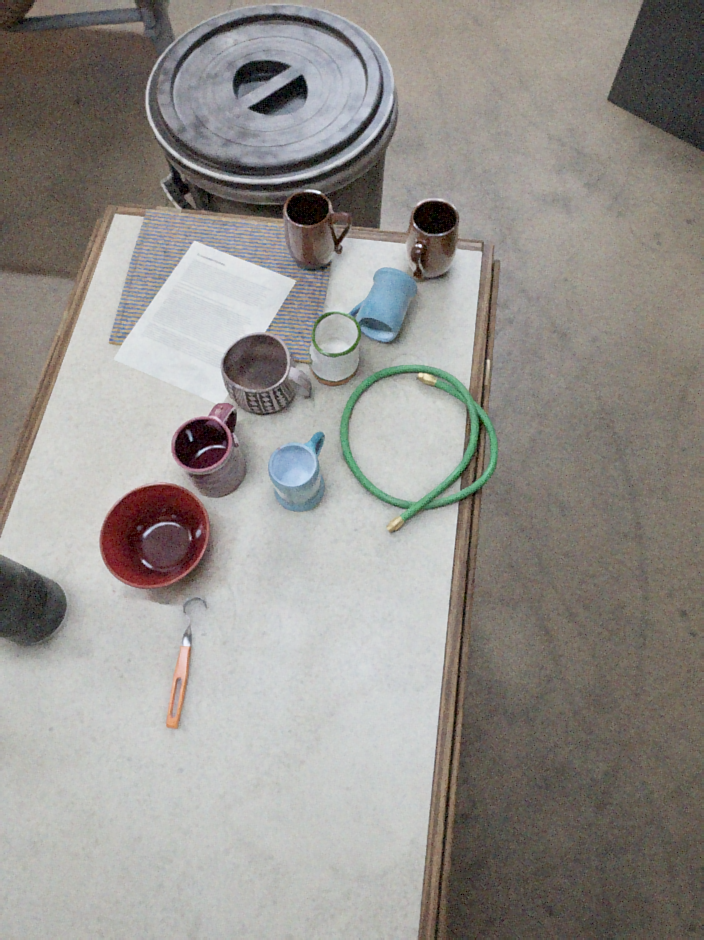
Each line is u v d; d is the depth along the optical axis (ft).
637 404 6.395
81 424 3.674
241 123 4.541
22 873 2.875
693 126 7.429
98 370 3.800
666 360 6.568
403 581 3.317
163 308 3.930
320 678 3.152
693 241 7.099
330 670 3.165
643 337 6.670
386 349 3.816
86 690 3.152
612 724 5.340
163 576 3.191
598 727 5.334
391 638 3.215
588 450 6.227
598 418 6.347
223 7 8.626
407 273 4.011
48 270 7.114
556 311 6.804
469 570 3.354
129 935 2.784
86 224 7.337
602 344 6.649
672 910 4.864
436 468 3.538
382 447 3.589
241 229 4.141
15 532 3.449
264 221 4.181
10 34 8.509
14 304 6.959
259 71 4.844
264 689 3.138
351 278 4.004
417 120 7.824
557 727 5.339
